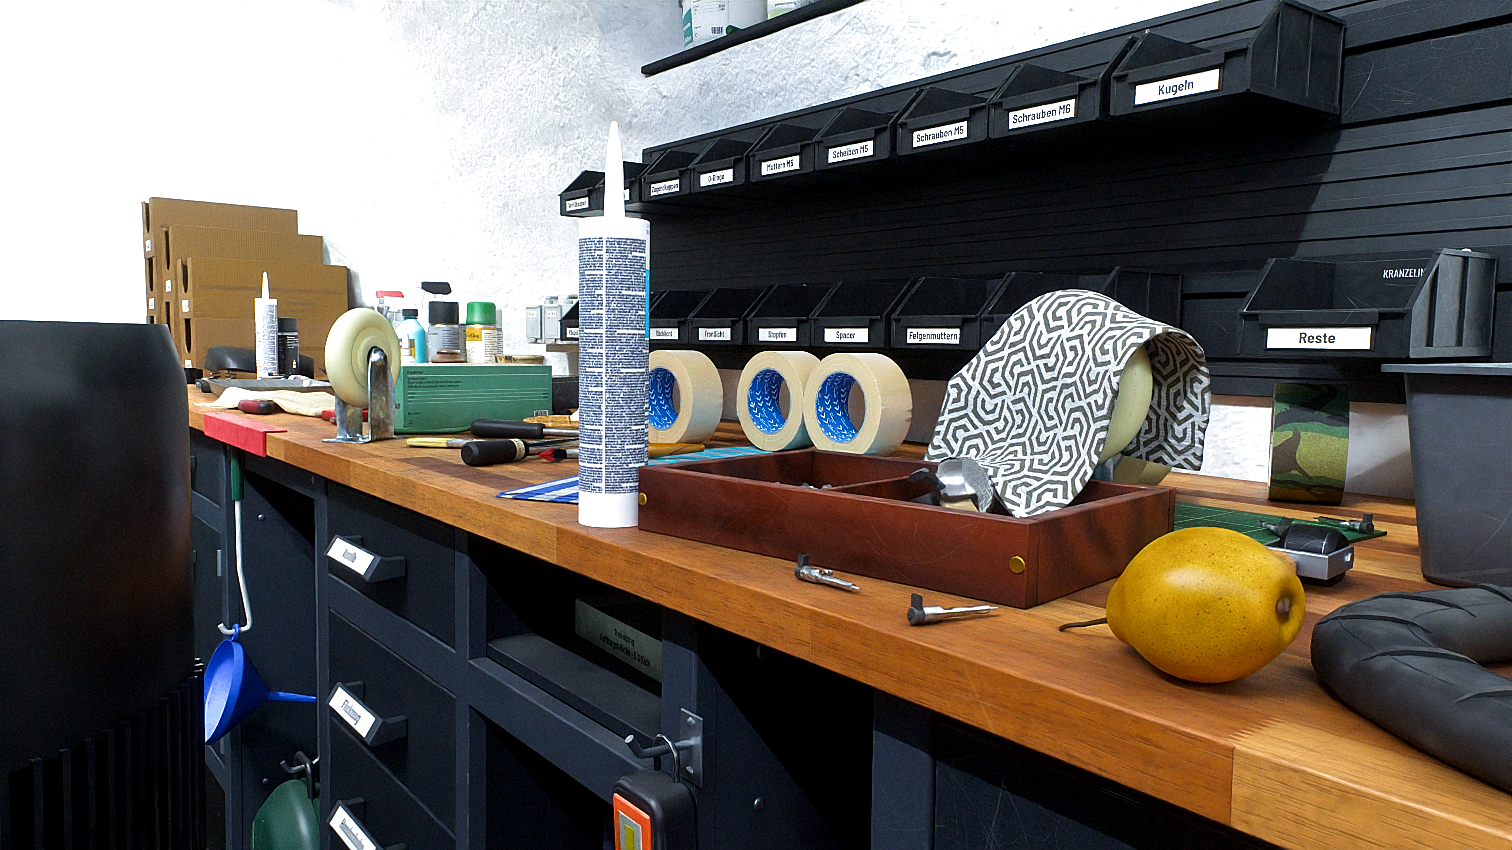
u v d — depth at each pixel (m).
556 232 2.263
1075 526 0.561
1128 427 0.711
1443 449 0.589
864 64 1.456
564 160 2.127
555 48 2.008
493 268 2.568
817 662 0.525
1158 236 1.114
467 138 2.413
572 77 1.991
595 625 0.967
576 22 1.925
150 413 0.345
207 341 2.861
